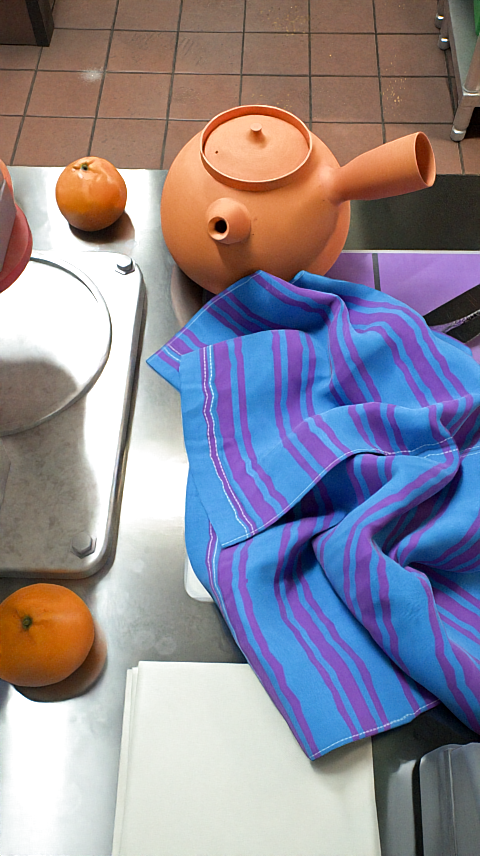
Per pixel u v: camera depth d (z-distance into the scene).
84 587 0.460
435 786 0.359
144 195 0.631
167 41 2.214
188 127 2.024
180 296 0.576
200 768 0.390
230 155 0.496
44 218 0.619
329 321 0.532
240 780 0.387
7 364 0.526
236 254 0.506
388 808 0.399
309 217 0.503
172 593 0.458
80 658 0.414
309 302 0.518
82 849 0.391
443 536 0.421
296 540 0.441
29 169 0.648
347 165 0.499
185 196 0.510
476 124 2.024
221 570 0.437
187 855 0.370
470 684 0.394
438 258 0.591
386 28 2.234
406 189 0.482
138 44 2.207
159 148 1.984
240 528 0.460
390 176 0.477
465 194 0.628
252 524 0.460
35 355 0.529
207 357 0.509
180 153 0.533
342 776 0.387
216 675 0.413
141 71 2.145
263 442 0.503
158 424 0.519
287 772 0.388
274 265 0.511
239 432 0.502
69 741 0.417
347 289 0.534
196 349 0.545
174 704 0.405
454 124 1.946
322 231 0.513
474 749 0.320
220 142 0.504
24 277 0.566
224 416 0.500
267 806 0.380
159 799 0.383
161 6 2.300
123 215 0.620
